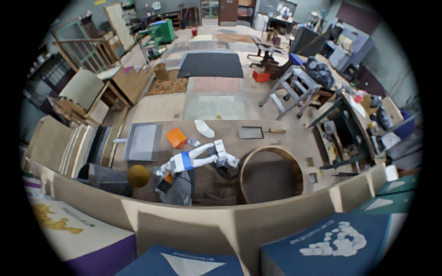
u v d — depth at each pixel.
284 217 0.095
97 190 0.098
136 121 1.572
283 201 0.105
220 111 1.699
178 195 0.441
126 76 1.400
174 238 0.084
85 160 0.504
